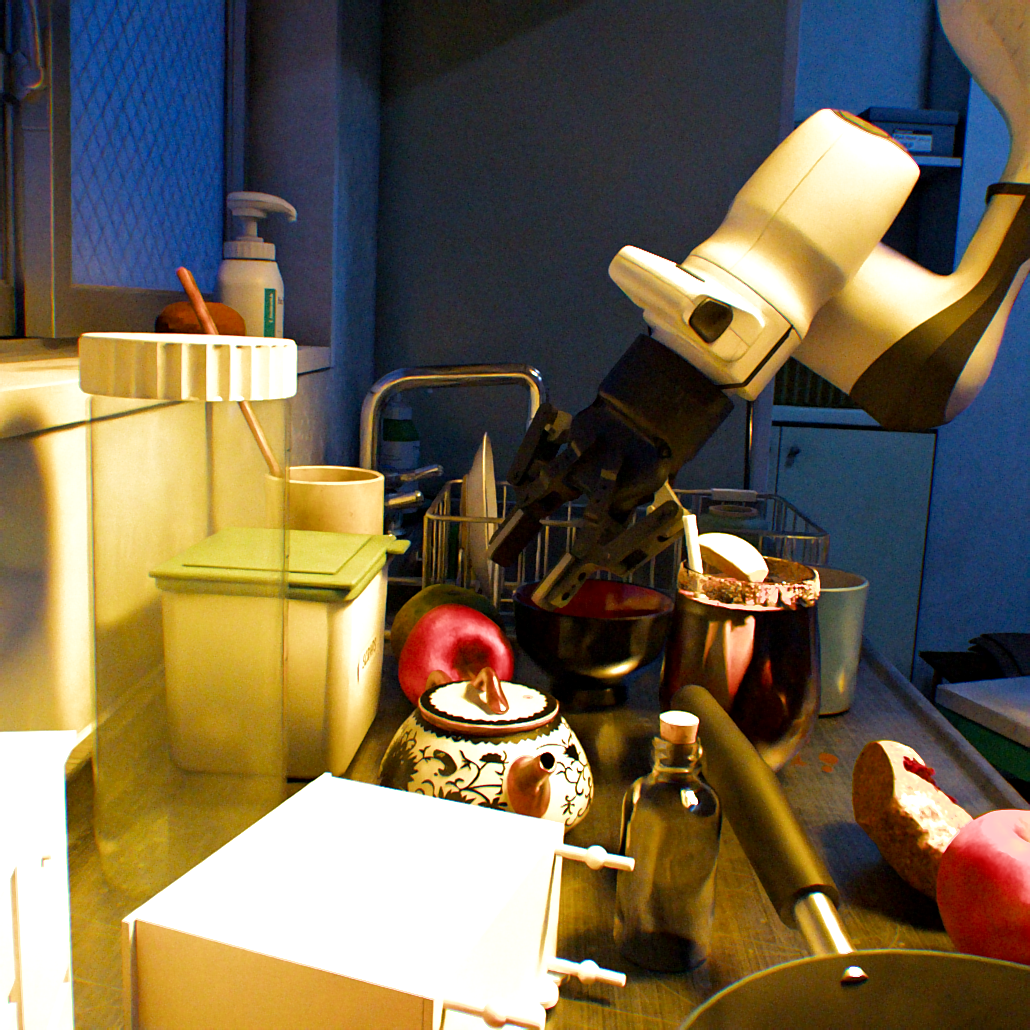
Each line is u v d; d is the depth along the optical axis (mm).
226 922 349
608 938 467
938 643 2858
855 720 743
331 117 1133
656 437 679
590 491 695
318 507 743
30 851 267
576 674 728
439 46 1426
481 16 1419
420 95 1437
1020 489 2791
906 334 692
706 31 1415
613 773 639
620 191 1449
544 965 425
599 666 721
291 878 379
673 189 1447
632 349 688
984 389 2754
